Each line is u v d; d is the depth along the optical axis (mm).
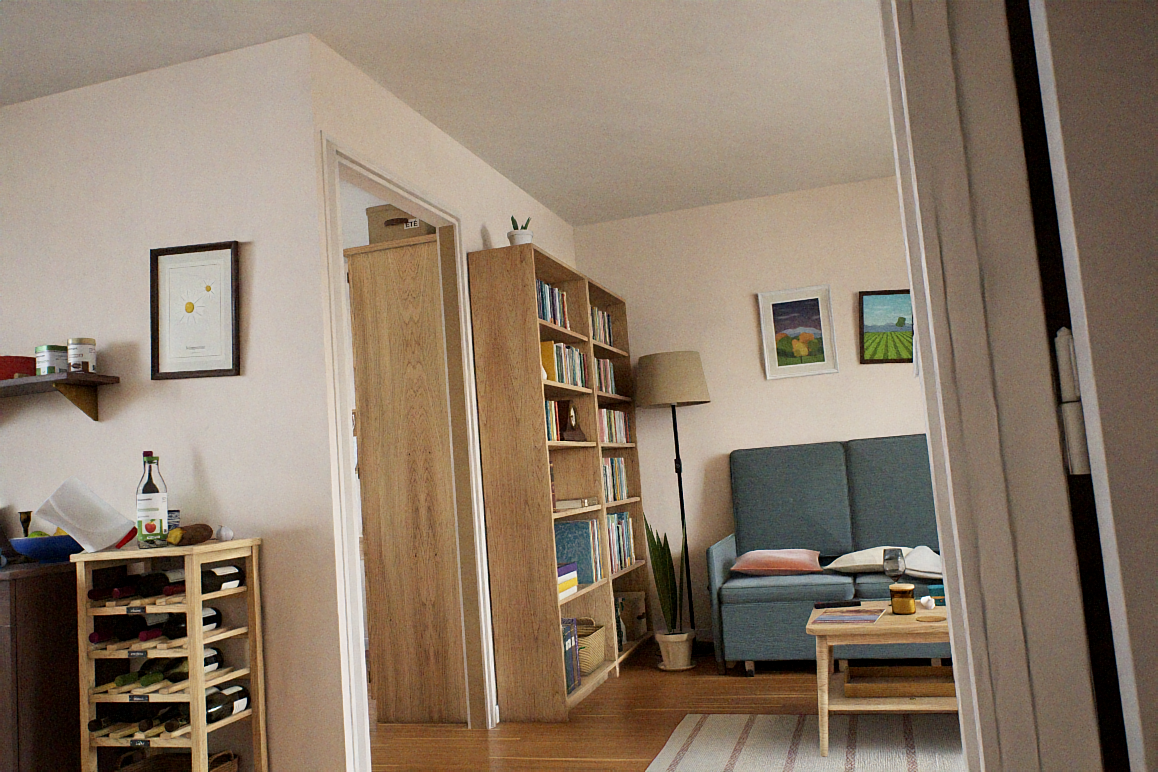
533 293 3982
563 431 4367
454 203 4031
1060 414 719
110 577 3023
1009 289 729
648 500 5447
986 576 703
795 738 3321
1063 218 690
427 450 4072
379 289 4200
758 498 5094
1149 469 644
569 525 4470
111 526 2799
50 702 2761
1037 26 706
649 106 3901
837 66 3648
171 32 2980
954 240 727
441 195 3911
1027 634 708
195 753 2612
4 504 3285
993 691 696
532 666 3865
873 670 3429
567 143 4261
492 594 3940
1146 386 649
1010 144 736
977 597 704
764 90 3828
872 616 3225
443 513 4027
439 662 3984
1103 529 671
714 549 4485
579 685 4075
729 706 3844
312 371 2949
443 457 4046
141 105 3230
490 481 3979
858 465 4979
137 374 3153
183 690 3008
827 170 4975
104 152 3264
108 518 2797
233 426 3023
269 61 3083
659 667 4620
